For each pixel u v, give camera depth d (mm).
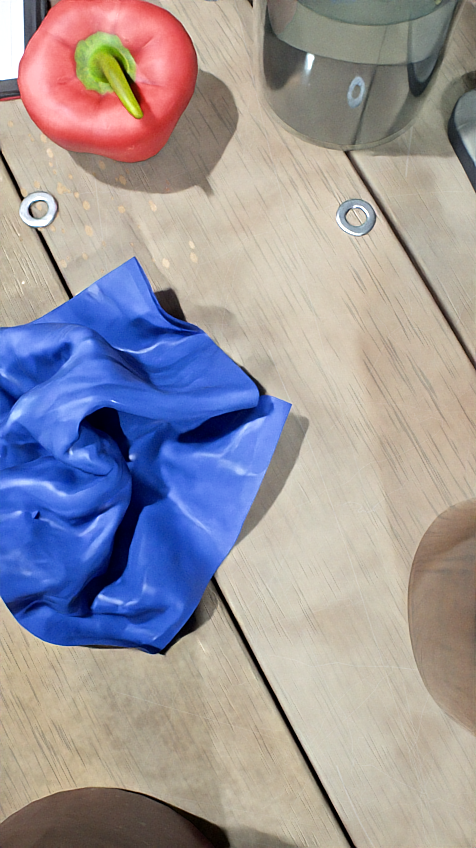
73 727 365
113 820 308
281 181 408
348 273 399
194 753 362
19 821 311
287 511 380
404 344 392
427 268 399
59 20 347
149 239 404
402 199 405
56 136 359
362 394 389
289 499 381
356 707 364
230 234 404
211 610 373
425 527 378
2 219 408
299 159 410
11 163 413
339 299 397
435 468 382
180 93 360
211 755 362
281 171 409
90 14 349
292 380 390
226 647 370
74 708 367
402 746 361
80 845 271
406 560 375
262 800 358
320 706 365
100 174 411
